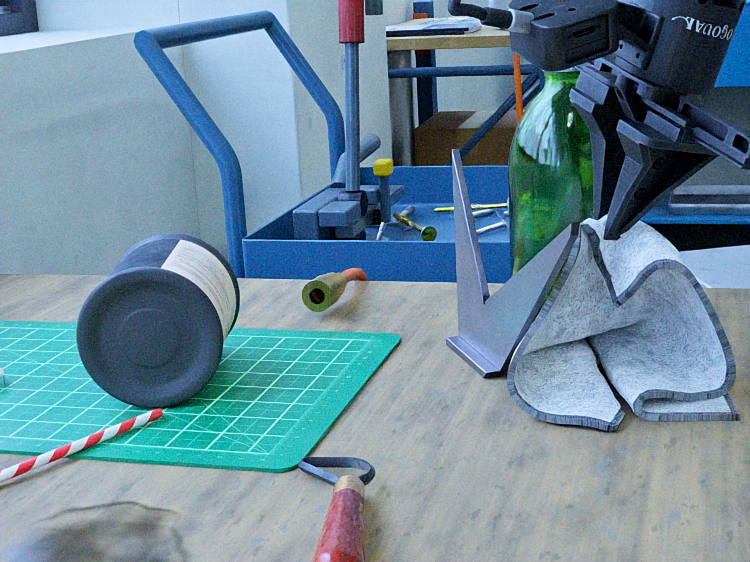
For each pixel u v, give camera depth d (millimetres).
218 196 1742
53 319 957
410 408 726
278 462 652
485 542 555
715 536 548
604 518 572
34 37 1574
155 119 1622
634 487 603
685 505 580
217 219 1752
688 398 696
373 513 591
